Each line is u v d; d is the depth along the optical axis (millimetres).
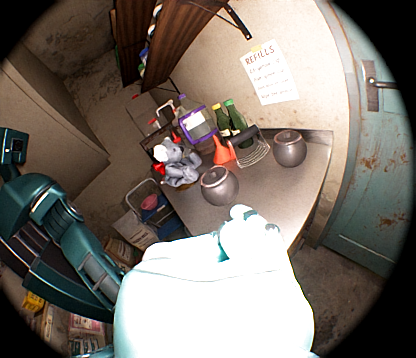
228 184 272
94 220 1226
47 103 334
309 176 223
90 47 556
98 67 820
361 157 170
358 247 227
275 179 284
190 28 242
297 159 237
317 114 225
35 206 140
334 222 373
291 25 100
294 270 526
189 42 340
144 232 1272
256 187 303
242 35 215
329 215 347
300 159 235
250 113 448
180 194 473
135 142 1274
